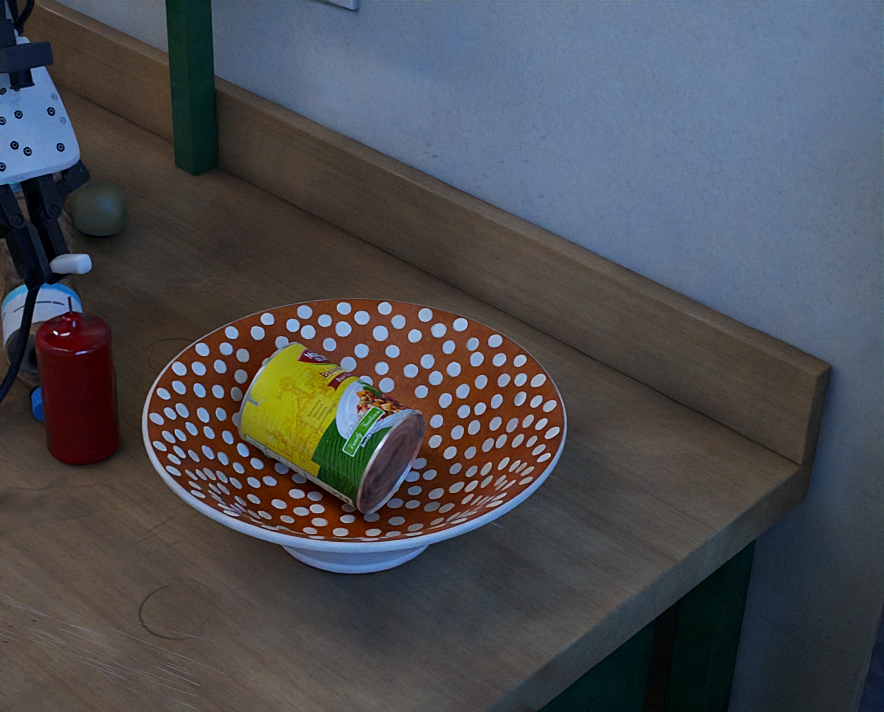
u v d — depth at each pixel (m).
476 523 1.048
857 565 1.293
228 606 1.116
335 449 1.123
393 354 1.241
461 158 1.423
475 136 1.402
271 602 1.120
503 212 1.399
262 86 1.571
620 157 1.300
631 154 1.292
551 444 1.118
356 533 1.142
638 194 1.302
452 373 1.225
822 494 1.290
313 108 1.532
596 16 1.263
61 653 1.074
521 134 1.364
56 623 1.097
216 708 1.040
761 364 1.249
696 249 1.283
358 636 1.096
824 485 1.285
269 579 1.139
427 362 1.234
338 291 1.443
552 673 1.093
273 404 1.140
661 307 1.296
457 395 1.218
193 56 1.542
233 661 1.074
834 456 1.267
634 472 1.248
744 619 1.401
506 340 1.215
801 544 1.325
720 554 1.214
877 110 1.126
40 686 1.050
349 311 1.249
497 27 1.337
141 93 1.665
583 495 1.224
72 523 1.180
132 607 1.112
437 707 1.046
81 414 1.207
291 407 1.135
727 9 1.178
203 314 1.407
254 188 1.589
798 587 1.345
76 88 1.743
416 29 1.401
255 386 1.145
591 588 1.141
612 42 1.262
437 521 1.139
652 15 1.226
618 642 1.147
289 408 1.136
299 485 1.184
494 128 1.383
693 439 1.284
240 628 1.099
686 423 1.301
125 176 1.602
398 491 1.184
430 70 1.408
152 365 1.343
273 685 1.057
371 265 1.480
